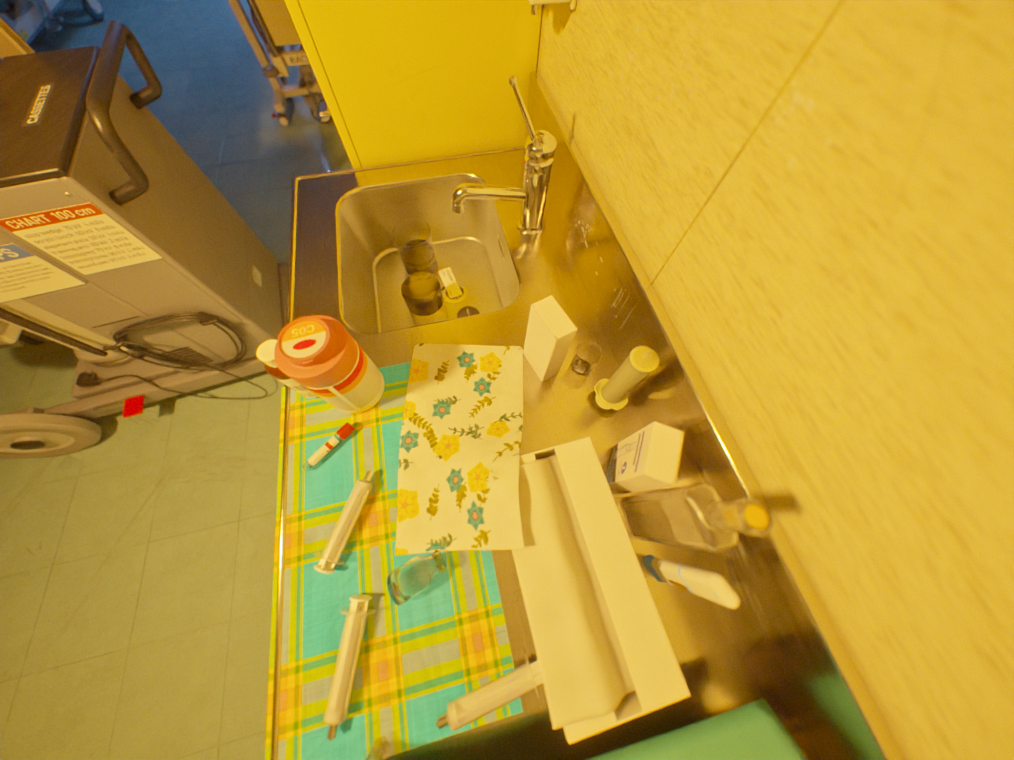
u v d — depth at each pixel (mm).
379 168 690
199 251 897
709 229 302
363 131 635
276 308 1240
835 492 240
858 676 248
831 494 244
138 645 991
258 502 1161
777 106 225
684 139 309
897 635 220
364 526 405
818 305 226
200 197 980
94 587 1050
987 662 180
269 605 1036
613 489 429
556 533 347
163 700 940
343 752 322
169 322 900
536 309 388
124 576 1063
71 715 924
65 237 675
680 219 335
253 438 1256
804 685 284
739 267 280
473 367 498
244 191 1828
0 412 1284
